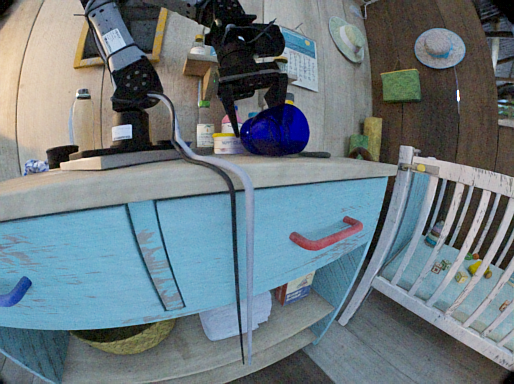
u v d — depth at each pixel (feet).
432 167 1.057
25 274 0.243
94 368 0.604
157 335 1.010
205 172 0.430
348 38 2.020
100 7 0.309
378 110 2.975
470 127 1.404
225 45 0.665
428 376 0.767
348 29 1.884
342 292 1.463
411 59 1.876
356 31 1.911
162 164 0.492
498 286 0.450
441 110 1.797
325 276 1.676
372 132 2.698
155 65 1.306
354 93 2.707
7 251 0.201
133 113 0.636
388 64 2.349
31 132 0.851
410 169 1.295
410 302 1.245
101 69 1.048
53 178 0.334
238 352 1.088
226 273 0.611
